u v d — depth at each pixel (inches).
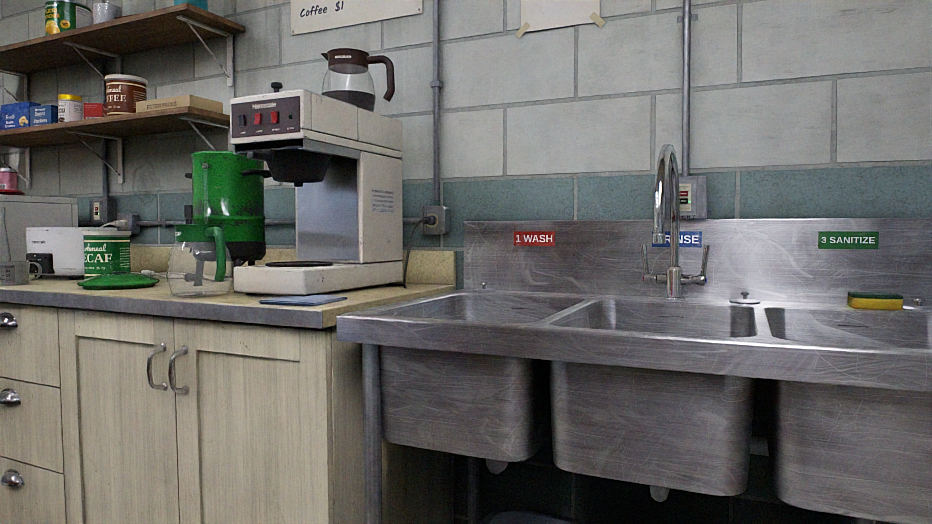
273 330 51.29
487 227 67.75
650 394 39.67
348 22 74.94
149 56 90.08
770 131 56.46
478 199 68.94
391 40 72.81
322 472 49.74
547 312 61.13
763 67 56.48
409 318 45.34
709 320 54.86
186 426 56.09
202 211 65.26
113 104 82.54
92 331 61.20
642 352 38.02
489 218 68.49
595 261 62.92
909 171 52.08
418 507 63.61
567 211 64.75
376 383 48.24
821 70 54.54
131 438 59.84
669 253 59.86
